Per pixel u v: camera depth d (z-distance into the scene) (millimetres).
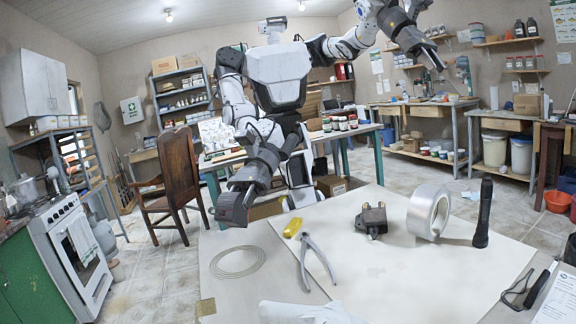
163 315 1370
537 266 290
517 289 271
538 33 1432
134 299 1533
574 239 795
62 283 1090
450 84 2816
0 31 1089
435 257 418
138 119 3808
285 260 533
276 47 997
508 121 1797
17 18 1299
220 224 1787
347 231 593
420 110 2781
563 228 1151
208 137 2212
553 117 1252
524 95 1579
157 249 2276
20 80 1225
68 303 1090
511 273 304
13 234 817
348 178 2563
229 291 456
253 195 618
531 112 1566
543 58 1538
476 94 2479
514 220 1496
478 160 2613
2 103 1187
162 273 1859
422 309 314
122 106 3676
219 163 1698
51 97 1624
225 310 404
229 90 973
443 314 290
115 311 1394
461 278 344
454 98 2292
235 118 923
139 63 3763
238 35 4217
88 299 1200
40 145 1746
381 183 2177
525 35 1560
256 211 2212
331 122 2168
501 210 1684
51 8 1595
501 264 333
